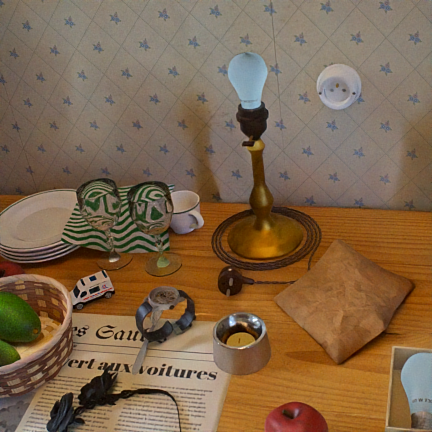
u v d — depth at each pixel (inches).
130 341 34.45
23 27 42.40
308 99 39.92
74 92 44.42
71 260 41.80
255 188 38.64
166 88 42.26
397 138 39.73
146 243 41.54
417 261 37.00
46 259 40.90
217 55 39.87
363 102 38.98
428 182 40.89
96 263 41.14
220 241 41.13
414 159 40.23
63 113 45.74
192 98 42.17
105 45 41.58
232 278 36.08
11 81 45.32
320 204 44.25
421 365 27.30
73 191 46.26
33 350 34.57
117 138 45.73
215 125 42.90
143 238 41.64
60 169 48.90
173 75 41.55
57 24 41.58
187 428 29.03
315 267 35.88
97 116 45.09
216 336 31.47
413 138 39.42
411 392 27.20
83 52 42.33
